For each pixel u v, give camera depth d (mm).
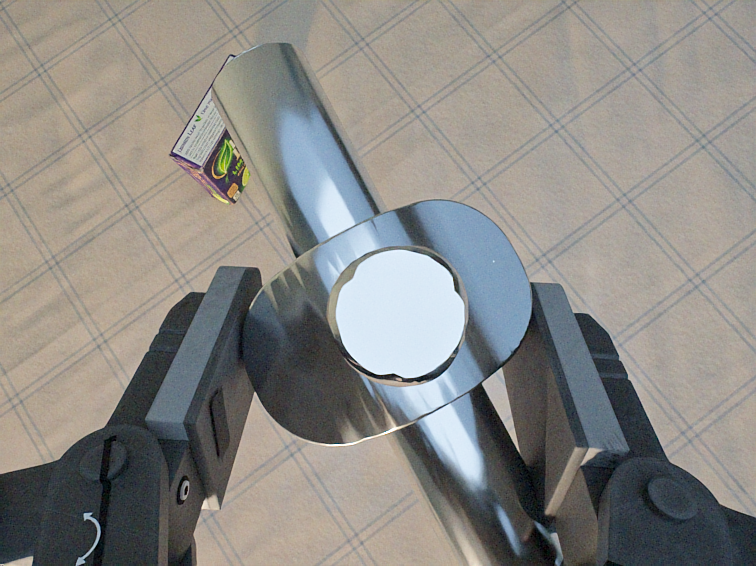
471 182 404
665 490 57
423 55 427
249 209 413
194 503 72
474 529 75
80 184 428
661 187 393
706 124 399
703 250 382
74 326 406
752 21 412
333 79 429
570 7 425
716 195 389
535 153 405
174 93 437
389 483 369
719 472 355
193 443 69
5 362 405
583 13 423
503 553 74
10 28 459
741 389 364
